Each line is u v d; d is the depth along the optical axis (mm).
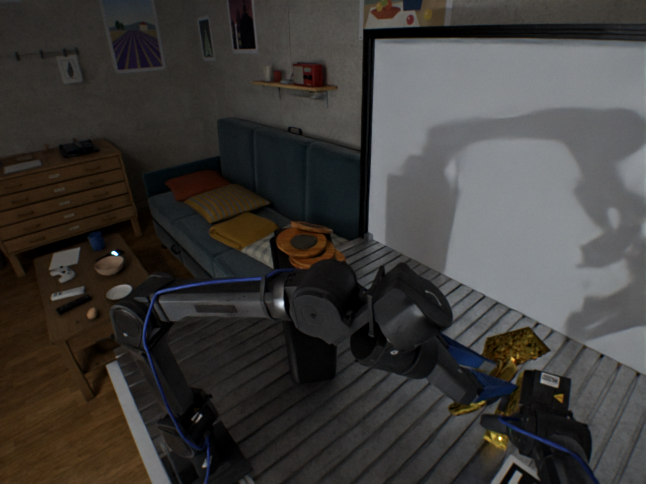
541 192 942
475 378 425
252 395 882
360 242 1518
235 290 418
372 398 859
